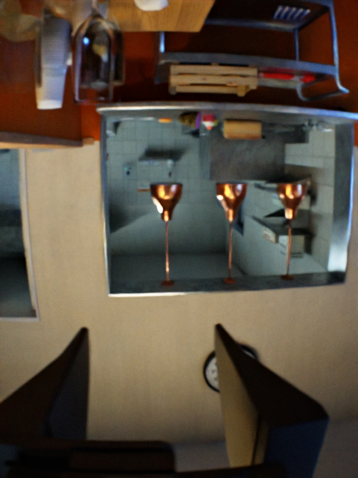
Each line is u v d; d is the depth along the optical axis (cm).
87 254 200.8
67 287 203.8
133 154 579.0
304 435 10.4
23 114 92.0
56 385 12.4
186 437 235.0
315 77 162.0
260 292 215.4
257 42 183.7
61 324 208.3
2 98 75.4
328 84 192.2
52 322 207.5
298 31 176.6
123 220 600.3
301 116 187.9
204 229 616.2
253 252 462.9
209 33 180.5
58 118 134.6
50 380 12.6
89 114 184.7
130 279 498.1
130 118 213.3
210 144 334.3
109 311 209.2
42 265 199.7
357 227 212.8
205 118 201.2
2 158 557.7
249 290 213.1
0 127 75.9
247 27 181.3
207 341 219.1
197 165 592.3
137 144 576.1
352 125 197.5
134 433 230.4
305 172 298.1
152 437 232.5
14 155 559.0
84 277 203.5
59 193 192.2
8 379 213.4
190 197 602.6
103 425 226.9
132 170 577.7
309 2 133.6
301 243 292.4
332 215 254.8
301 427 10.3
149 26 74.4
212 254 616.1
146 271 531.5
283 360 227.8
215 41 181.8
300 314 221.5
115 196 590.7
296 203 213.0
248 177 344.2
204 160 364.2
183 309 213.0
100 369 216.9
